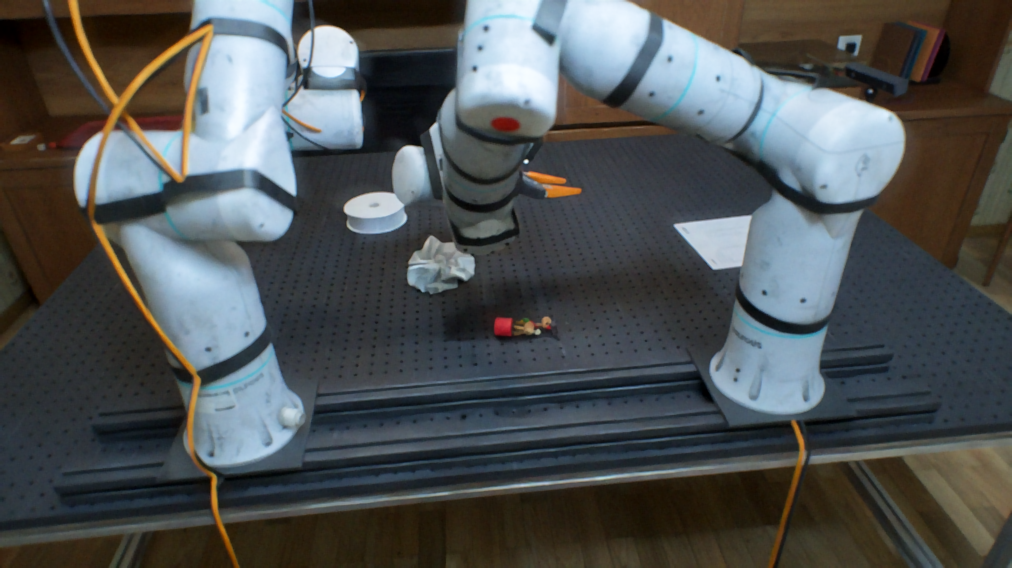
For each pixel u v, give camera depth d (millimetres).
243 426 866
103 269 1431
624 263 1390
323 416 997
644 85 705
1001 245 2620
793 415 925
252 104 718
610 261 1399
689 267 1368
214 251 782
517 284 1330
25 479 928
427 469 917
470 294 1303
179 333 782
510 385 1005
